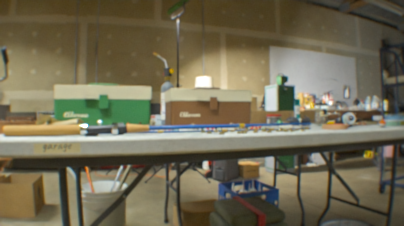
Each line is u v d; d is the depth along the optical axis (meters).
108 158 0.697
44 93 4.074
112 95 1.030
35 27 4.008
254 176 3.601
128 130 0.757
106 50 4.366
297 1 5.691
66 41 4.168
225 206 1.352
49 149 0.617
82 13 4.236
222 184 2.142
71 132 0.706
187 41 4.783
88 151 0.646
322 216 1.676
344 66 5.895
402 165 3.409
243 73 5.116
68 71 4.186
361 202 2.310
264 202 1.397
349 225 1.299
